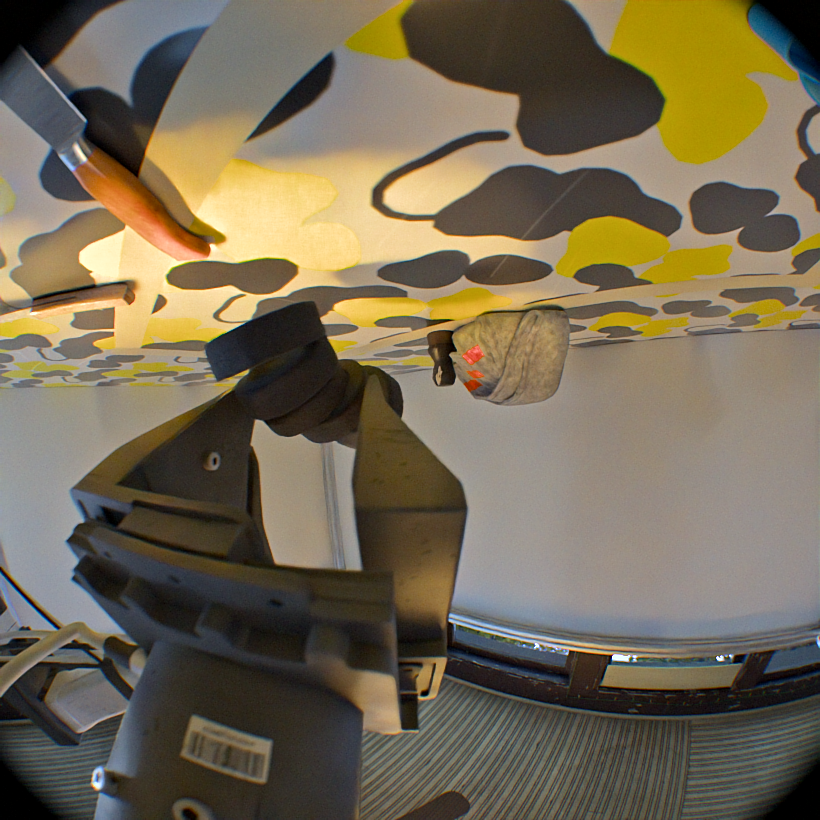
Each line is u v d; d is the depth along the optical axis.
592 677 1.030
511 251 0.200
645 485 0.474
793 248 0.088
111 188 0.064
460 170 0.118
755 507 0.319
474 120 0.085
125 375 0.440
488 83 0.065
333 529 0.986
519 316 0.329
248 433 0.118
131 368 0.401
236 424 0.109
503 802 0.557
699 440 0.407
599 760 0.639
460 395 0.722
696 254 0.157
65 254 0.093
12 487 0.268
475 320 0.350
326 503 1.001
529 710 1.144
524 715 1.114
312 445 0.983
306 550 0.924
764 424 0.315
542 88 0.063
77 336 0.210
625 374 0.498
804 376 0.246
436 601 0.066
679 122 0.055
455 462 0.735
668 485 0.445
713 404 0.388
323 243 0.178
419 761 0.883
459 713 1.218
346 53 0.051
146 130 0.054
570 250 0.191
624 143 0.080
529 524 0.623
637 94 0.051
